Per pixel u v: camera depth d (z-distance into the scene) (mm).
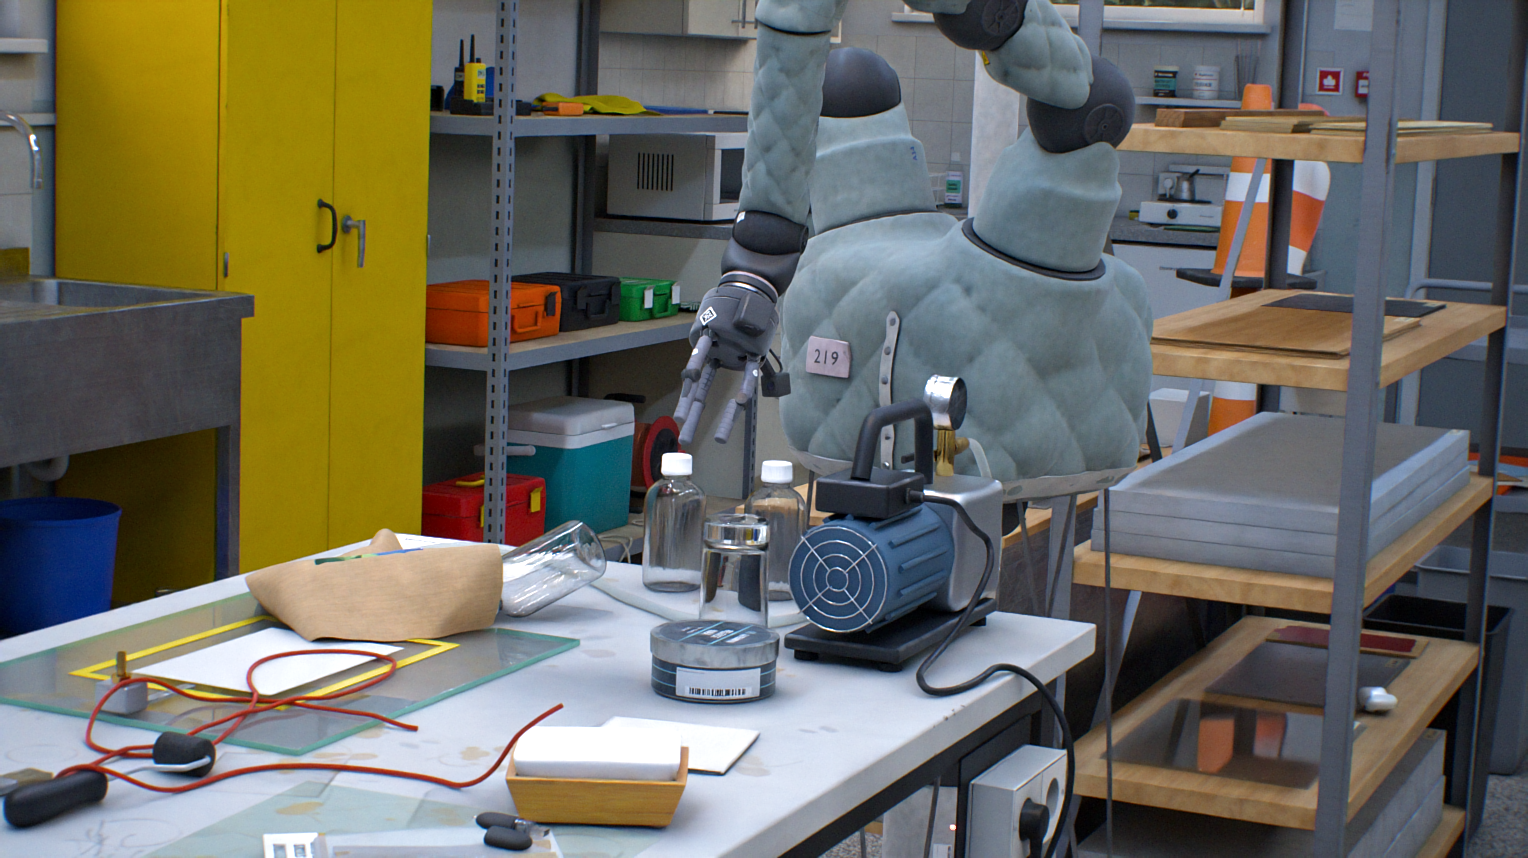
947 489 2365
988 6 2615
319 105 5600
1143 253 8258
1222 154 3380
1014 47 2651
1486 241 8396
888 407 2289
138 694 1980
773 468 2506
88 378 4749
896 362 2804
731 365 2653
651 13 7560
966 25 2630
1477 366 8454
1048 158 2760
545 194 7512
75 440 4732
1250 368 3396
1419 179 8449
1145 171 8849
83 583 5072
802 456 2962
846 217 2959
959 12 2620
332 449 5775
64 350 4679
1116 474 2922
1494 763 5198
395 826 1737
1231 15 8738
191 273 5379
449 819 1758
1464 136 3825
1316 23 8546
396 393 5998
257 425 5502
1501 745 5186
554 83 7498
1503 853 4663
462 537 6342
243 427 5456
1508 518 8344
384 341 5930
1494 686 4713
